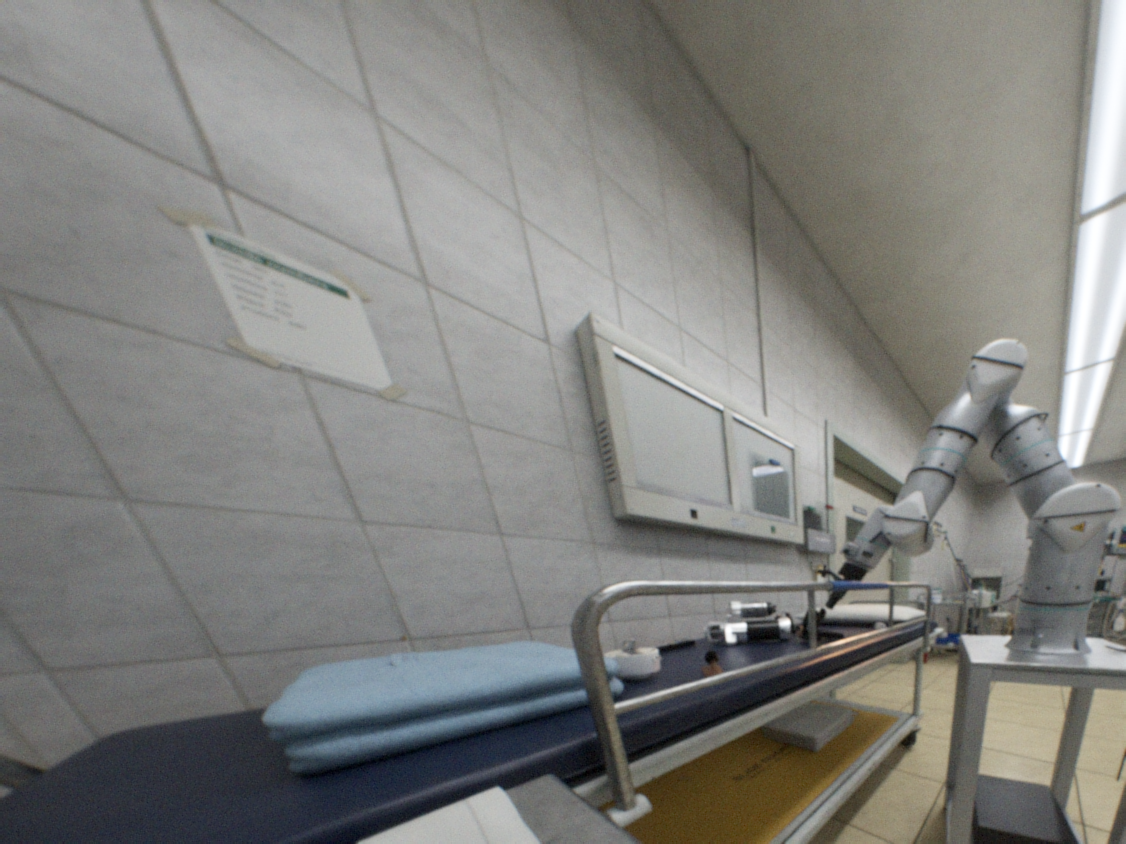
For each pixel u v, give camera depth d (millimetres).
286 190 520
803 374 1549
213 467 505
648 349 905
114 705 473
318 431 572
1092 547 629
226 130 480
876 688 2576
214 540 514
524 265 747
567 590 904
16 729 427
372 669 443
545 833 157
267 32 493
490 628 787
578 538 908
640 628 1085
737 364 1245
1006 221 1399
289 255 530
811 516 1742
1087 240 1437
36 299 407
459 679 377
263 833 226
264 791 276
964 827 752
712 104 1035
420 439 663
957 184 1266
